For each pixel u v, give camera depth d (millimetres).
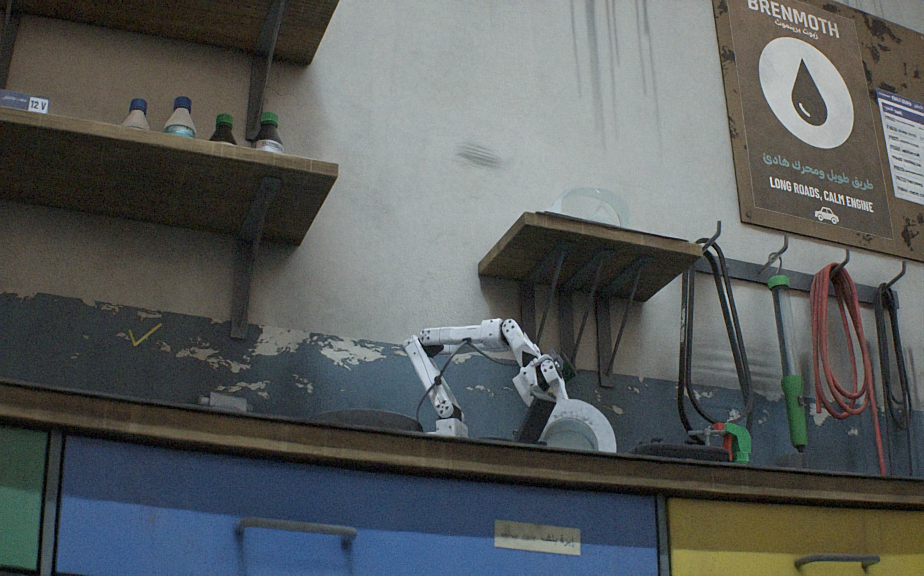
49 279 1830
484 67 2322
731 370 2283
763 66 2630
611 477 1359
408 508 1270
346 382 1966
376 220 2102
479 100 2287
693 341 2272
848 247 2536
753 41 2649
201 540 1171
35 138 1671
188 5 1984
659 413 2181
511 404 2070
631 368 2194
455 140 2230
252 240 1984
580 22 2467
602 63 2447
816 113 2644
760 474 1442
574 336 2171
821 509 1482
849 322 2455
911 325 2530
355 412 1341
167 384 1845
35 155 1716
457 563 1268
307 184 1821
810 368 2364
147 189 1824
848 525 1490
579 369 2149
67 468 1143
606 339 2185
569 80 2394
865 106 2727
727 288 2269
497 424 2045
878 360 2450
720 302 2296
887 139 2716
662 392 2201
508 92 2322
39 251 1839
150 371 1842
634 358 2204
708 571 1383
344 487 1251
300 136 2105
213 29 2051
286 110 2114
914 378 2475
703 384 2244
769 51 2658
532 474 1322
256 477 1218
